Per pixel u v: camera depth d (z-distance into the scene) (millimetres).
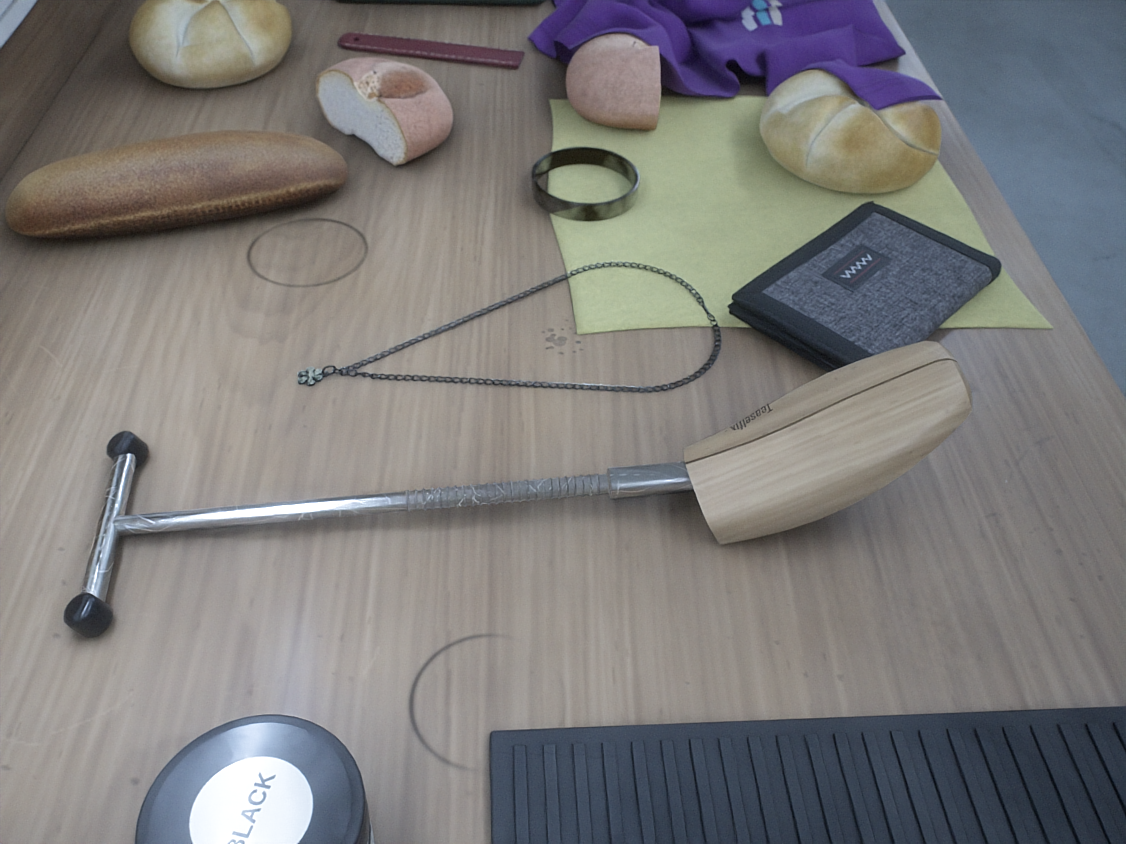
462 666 383
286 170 566
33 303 523
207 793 301
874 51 735
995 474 461
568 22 748
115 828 336
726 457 426
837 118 601
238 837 292
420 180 616
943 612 407
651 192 614
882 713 375
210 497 436
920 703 378
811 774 353
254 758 309
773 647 393
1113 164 2435
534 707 372
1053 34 2934
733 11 730
